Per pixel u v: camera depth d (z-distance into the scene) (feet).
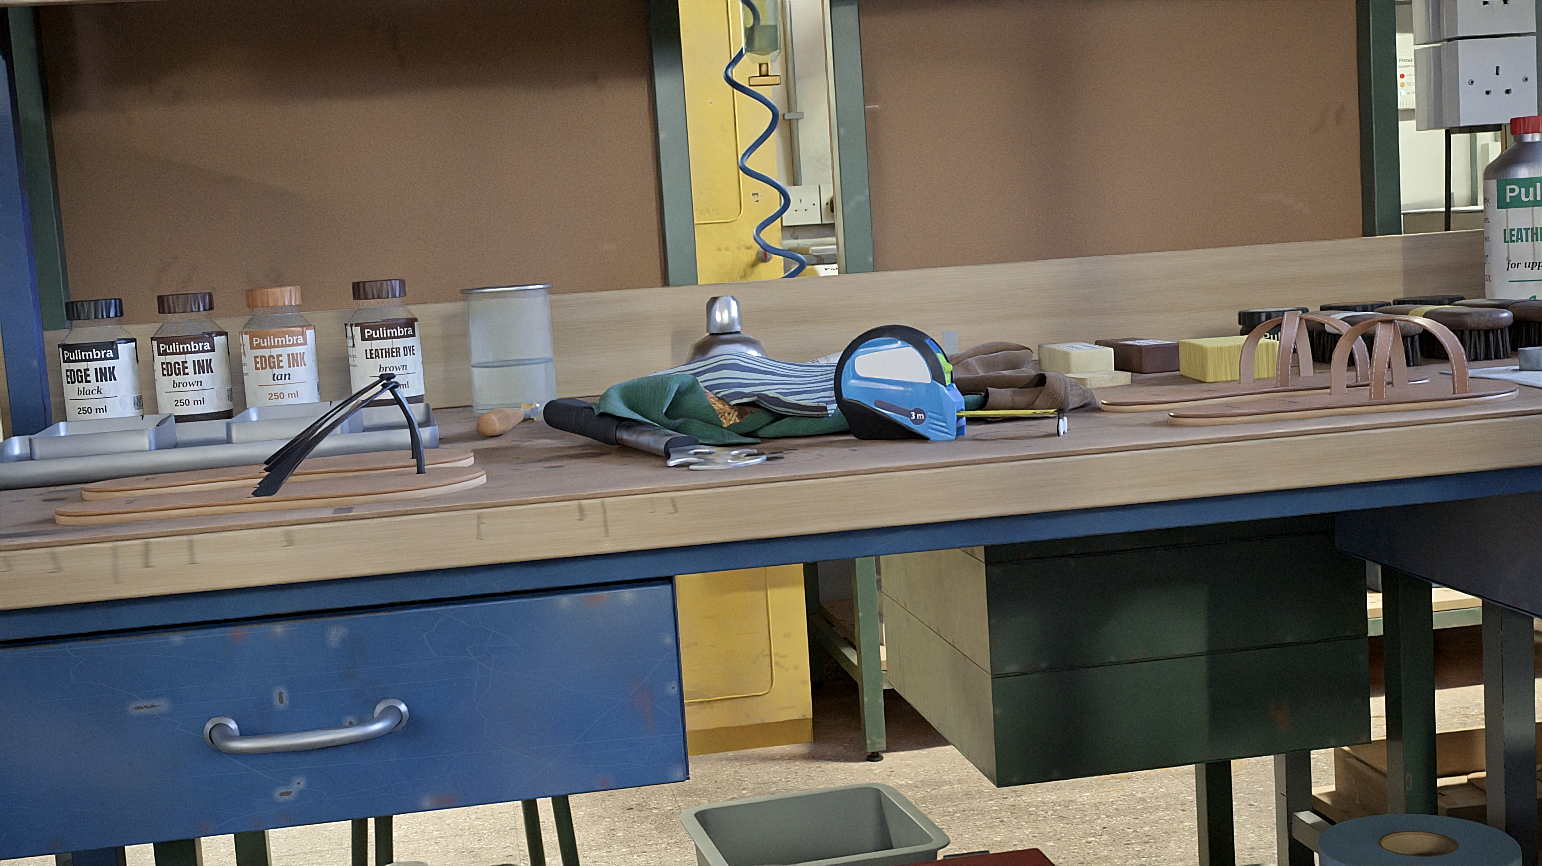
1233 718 6.795
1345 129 6.484
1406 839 6.120
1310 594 6.800
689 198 6.011
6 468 4.296
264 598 3.639
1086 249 6.363
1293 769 8.629
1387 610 6.718
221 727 3.601
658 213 6.098
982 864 5.064
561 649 3.744
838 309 5.943
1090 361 5.344
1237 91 6.402
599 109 6.032
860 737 12.526
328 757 3.684
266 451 4.414
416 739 3.711
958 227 6.278
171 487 4.017
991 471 3.748
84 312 5.142
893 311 5.975
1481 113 6.204
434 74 5.931
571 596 3.737
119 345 5.165
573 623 3.743
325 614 3.686
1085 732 6.700
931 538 3.863
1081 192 6.340
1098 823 10.450
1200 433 3.897
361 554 3.546
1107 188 6.355
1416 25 6.416
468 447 4.583
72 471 4.327
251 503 3.649
